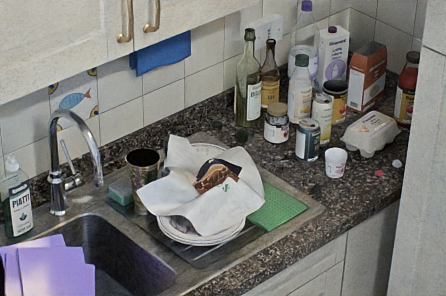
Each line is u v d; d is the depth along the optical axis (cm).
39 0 205.8
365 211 270.8
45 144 269.3
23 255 251.9
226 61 304.3
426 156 251.6
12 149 262.1
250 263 251.4
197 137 296.5
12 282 248.5
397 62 327.7
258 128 301.5
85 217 266.6
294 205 269.6
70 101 268.8
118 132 286.1
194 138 296.1
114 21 221.9
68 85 266.0
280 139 293.3
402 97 297.8
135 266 261.1
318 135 282.3
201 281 245.1
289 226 263.3
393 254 273.9
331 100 286.8
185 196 261.5
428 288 268.6
